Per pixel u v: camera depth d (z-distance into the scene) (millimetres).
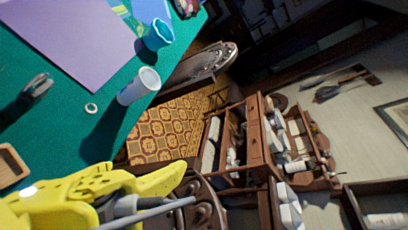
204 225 258
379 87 1534
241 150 1862
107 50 468
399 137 1185
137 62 553
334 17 2777
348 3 2683
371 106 1465
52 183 90
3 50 296
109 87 438
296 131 1707
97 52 441
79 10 442
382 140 1253
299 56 4950
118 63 484
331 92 1711
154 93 560
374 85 1564
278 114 1821
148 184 111
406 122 1223
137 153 1262
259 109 1563
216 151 1879
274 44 3328
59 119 326
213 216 260
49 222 70
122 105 450
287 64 5172
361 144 1318
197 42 2980
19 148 270
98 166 149
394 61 1614
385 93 1467
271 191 1086
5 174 245
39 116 304
